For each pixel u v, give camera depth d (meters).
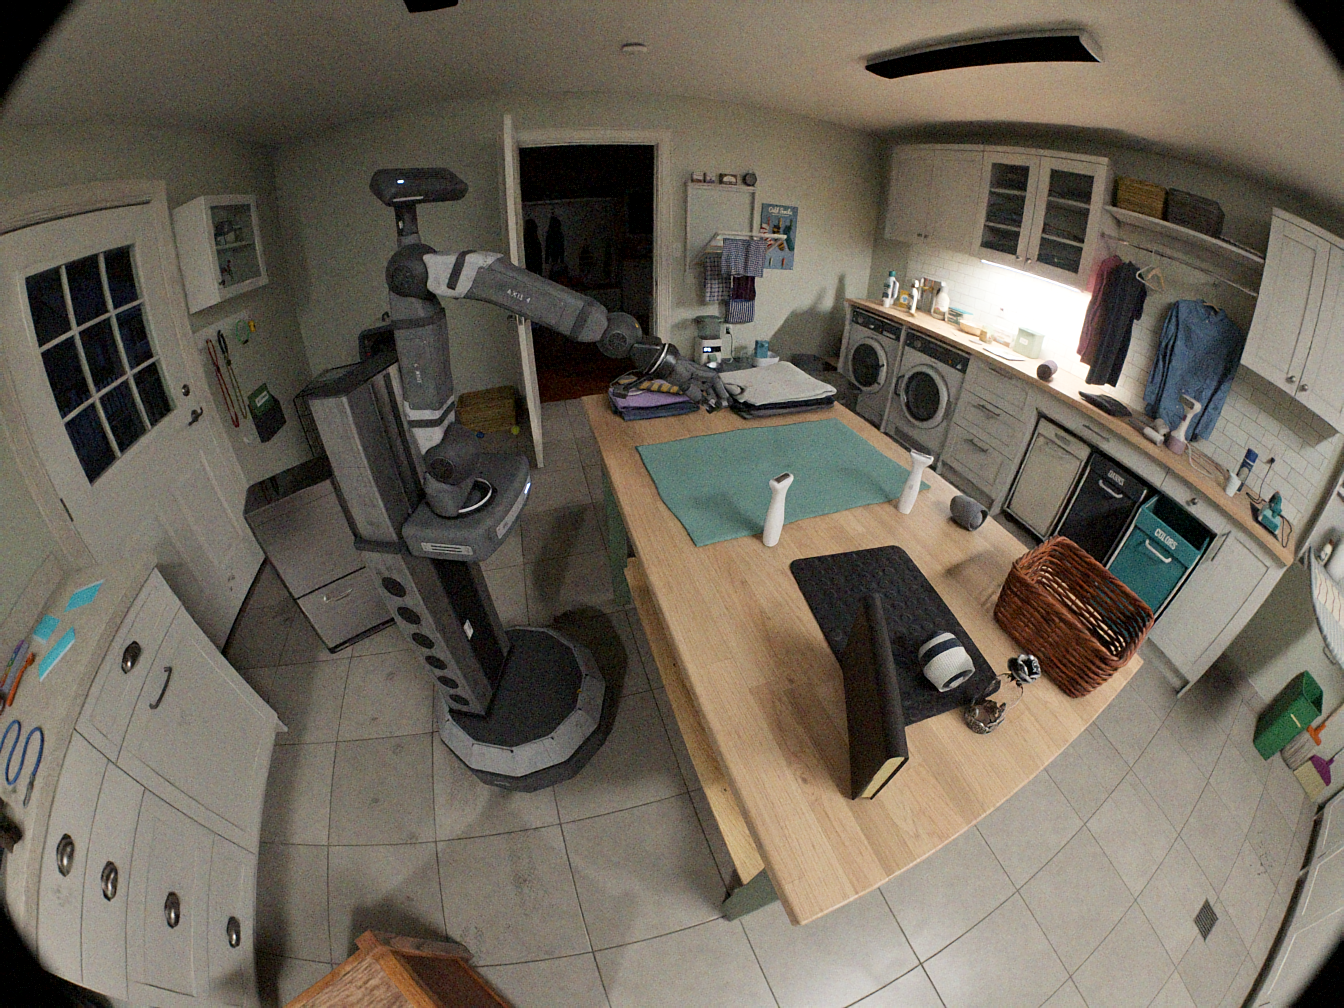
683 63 1.816
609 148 4.692
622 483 0.989
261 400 1.975
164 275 1.017
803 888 0.361
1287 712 0.679
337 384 0.638
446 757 1.248
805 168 3.032
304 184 1.943
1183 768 0.941
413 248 0.552
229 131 1.122
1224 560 1.036
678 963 0.790
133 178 0.617
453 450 0.742
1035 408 1.999
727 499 0.941
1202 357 1.261
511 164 1.728
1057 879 0.806
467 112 2.118
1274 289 0.663
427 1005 0.389
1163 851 0.711
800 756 0.496
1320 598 0.496
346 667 1.475
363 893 0.808
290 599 1.723
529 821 1.110
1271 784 0.620
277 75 0.865
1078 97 1.013
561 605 1.851
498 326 3.086
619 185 5.588
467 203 2.500
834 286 3.749
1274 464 0.953
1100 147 1.390
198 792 0.619
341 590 1.466
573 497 2.506
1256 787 0.666
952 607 0.693
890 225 2.967
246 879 0.619
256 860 0.752
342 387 0.622
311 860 0.836
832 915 0.883
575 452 2.928
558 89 2.184
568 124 2.394
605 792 1.212
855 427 1.267
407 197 0.592
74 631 0.414
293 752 1.125
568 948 0.806
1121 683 0.516
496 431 3.185
